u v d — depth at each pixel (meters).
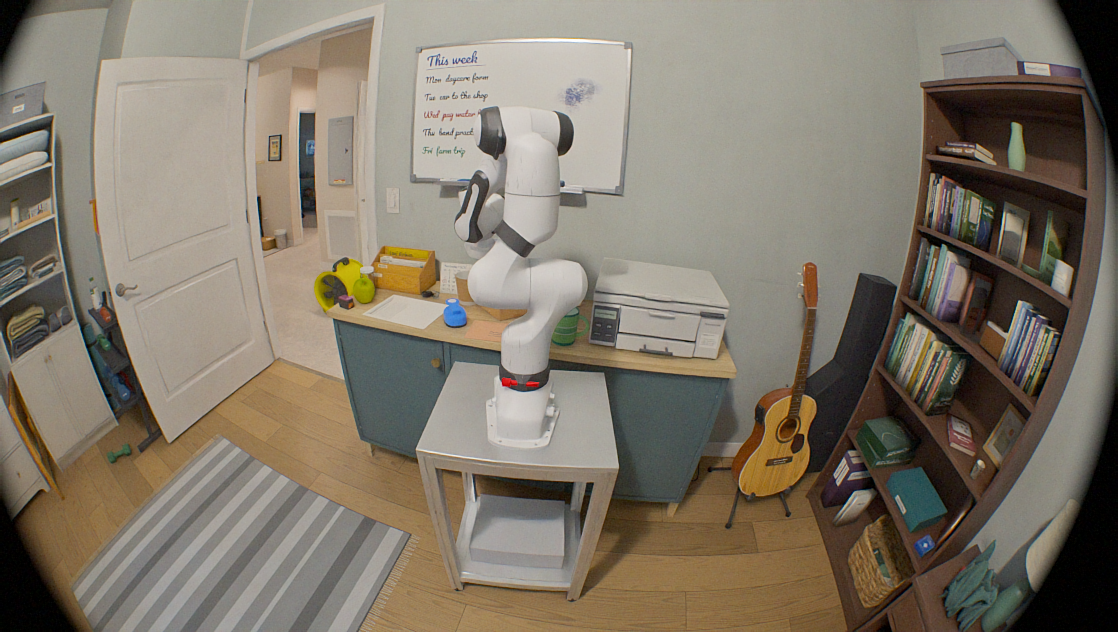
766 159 1.283
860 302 1.268
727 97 1.241
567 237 1.545
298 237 5.076
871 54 0.991
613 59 1.274
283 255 4.549
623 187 1.439
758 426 1.329
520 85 1.371
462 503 1.440
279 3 1.390
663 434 1.232
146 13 0.713
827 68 1.086
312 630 0.699
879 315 1.199
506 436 0.813
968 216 0.623
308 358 2.345
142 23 0.721
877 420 1.068
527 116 0.742
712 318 1.108
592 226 1.512
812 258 1.357
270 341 2.201
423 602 0.951
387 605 0.904
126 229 0.978
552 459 0.775
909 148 1.072
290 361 2.267
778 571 1.007
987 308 0.632
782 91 1.177
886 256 1.258
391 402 1.427
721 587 1.003
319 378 2.152
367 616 0.836
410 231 1.670
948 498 0.593
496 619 0.926
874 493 0.979
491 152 0.756
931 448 0.803
